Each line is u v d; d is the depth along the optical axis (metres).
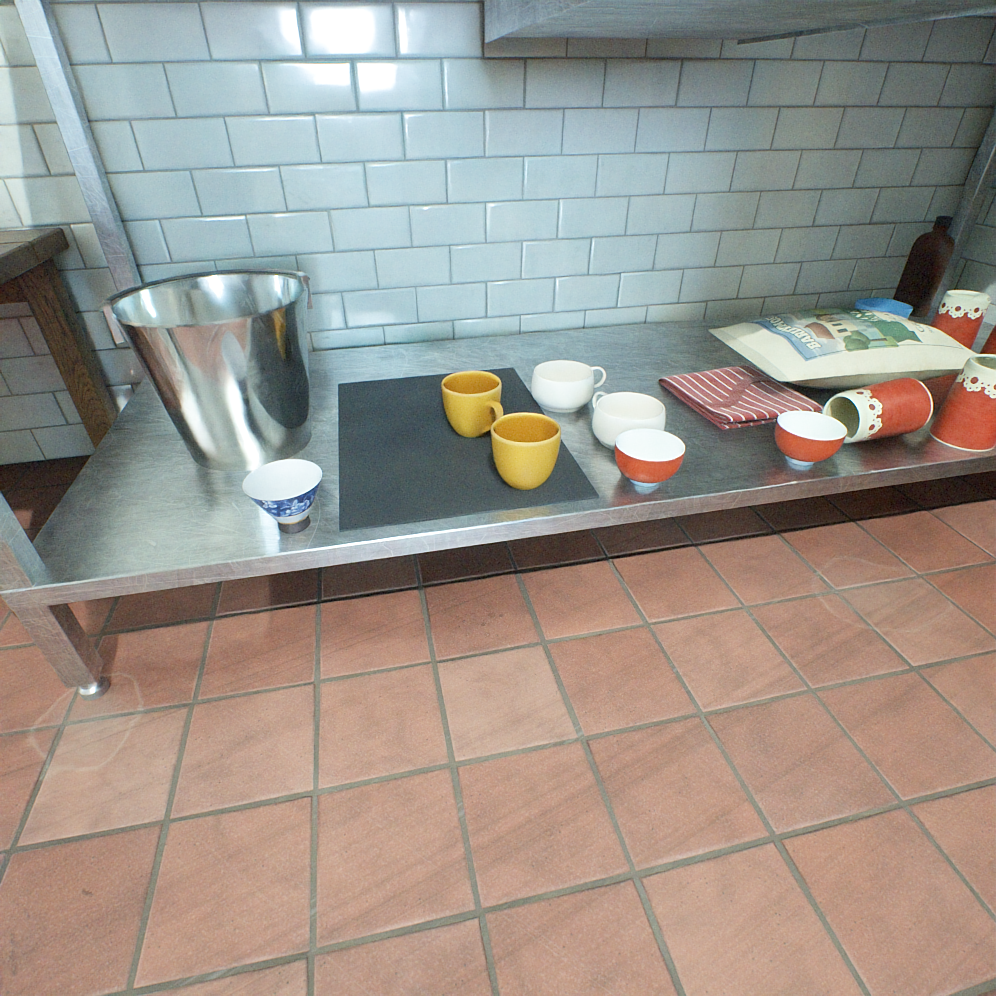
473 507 0.737
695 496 0.758
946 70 1.180
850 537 1.003
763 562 0.953
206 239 1.083
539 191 1.156
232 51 0.936
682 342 1.230
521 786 0.647
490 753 0.682
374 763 0.673
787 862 0.579
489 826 0.612
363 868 0.579
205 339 0.684
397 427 0.920
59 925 0.538
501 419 0.764
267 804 0.635
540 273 1.251
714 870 0.573
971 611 0.856
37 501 1.126
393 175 1.088
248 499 0.764
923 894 0.550
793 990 0.493
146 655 0.807
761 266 1.347
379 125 1.037
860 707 0.724
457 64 1.010
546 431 0.774
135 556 0.670
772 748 0.680
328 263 1.152
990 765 0.658
